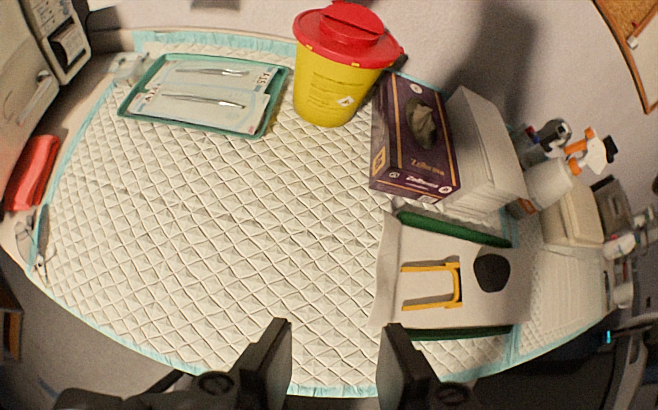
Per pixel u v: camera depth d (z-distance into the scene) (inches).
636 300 33.50
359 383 9.42
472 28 10.91
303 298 10.61
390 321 10.43
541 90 12.81
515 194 10.82
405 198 14.24
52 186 8.30
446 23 11.25
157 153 11.40
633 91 6.45
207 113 12.61
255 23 13.31
